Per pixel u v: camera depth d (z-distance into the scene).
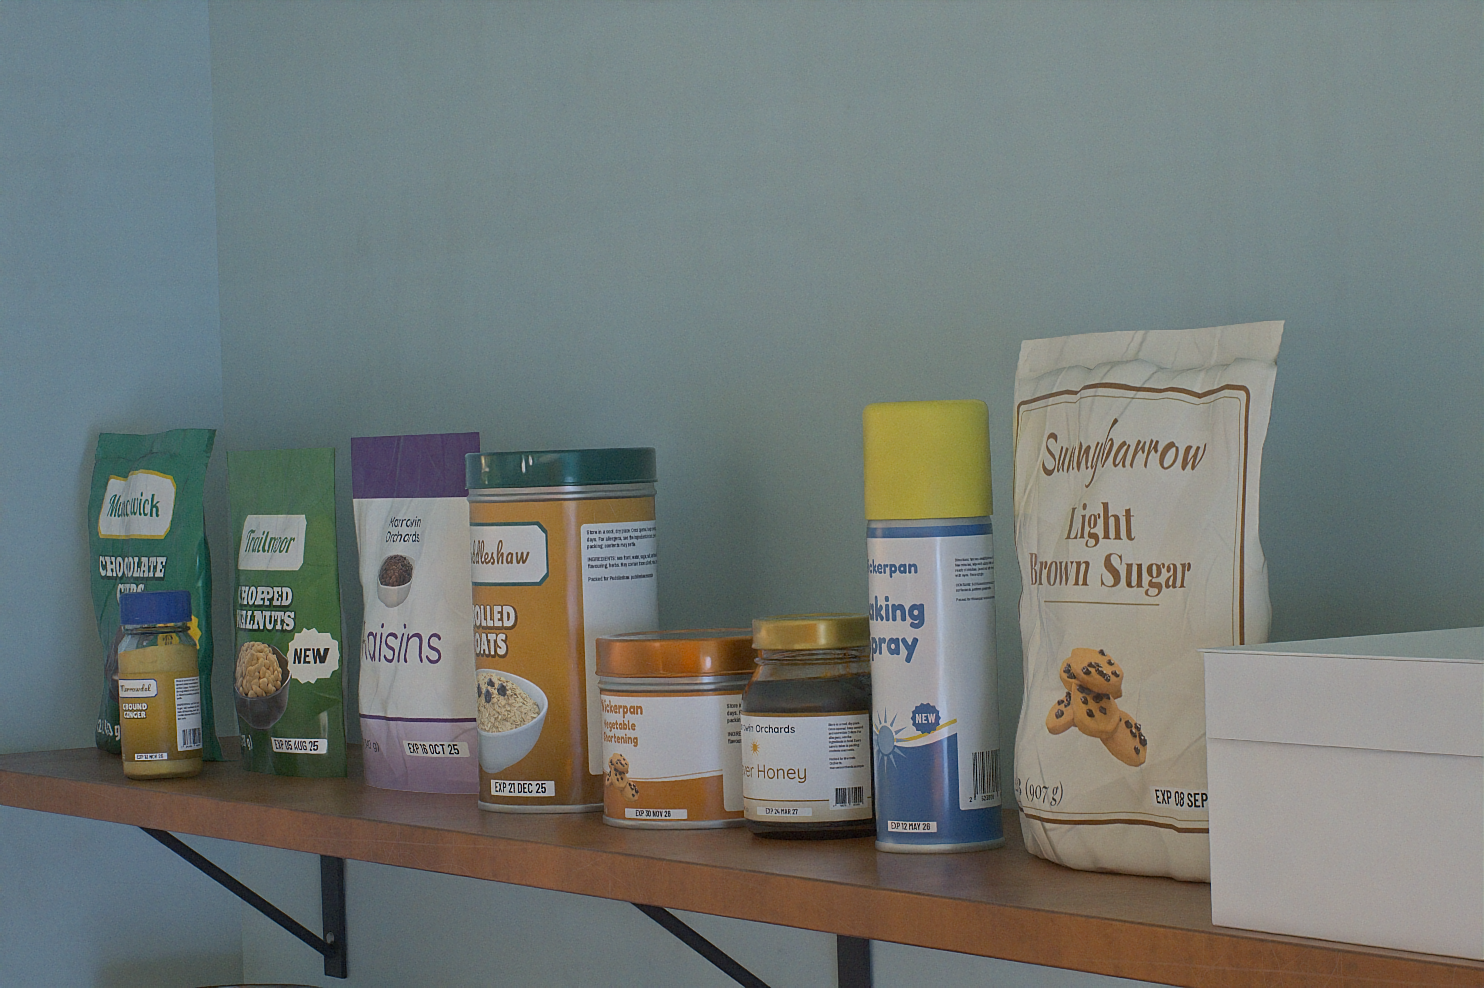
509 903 2.213
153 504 2.280
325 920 2.395
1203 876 1.479
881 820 1.638
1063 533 1.540
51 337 2.436
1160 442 1.493
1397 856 1.275
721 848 1.673
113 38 2.462
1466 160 1.541
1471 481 1.546
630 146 2.072
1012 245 1.793
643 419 2.071
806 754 1.688
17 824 2.421
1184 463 1.489
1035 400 1.576
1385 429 1.587
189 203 2.491
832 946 1.939
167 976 2.479
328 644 2.116
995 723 1.637
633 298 2.075
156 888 2.475
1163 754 1.489
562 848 1.711
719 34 1.995
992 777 1.633
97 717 2.452
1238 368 1.470
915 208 1.856
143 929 2.469
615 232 2.088
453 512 1.985
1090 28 1.739
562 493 1.857
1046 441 1.564
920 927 1.485
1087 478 1.528
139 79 2.472
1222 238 1.668
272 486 2.167
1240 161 1.656
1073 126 1.752
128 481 2.313
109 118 2.460
